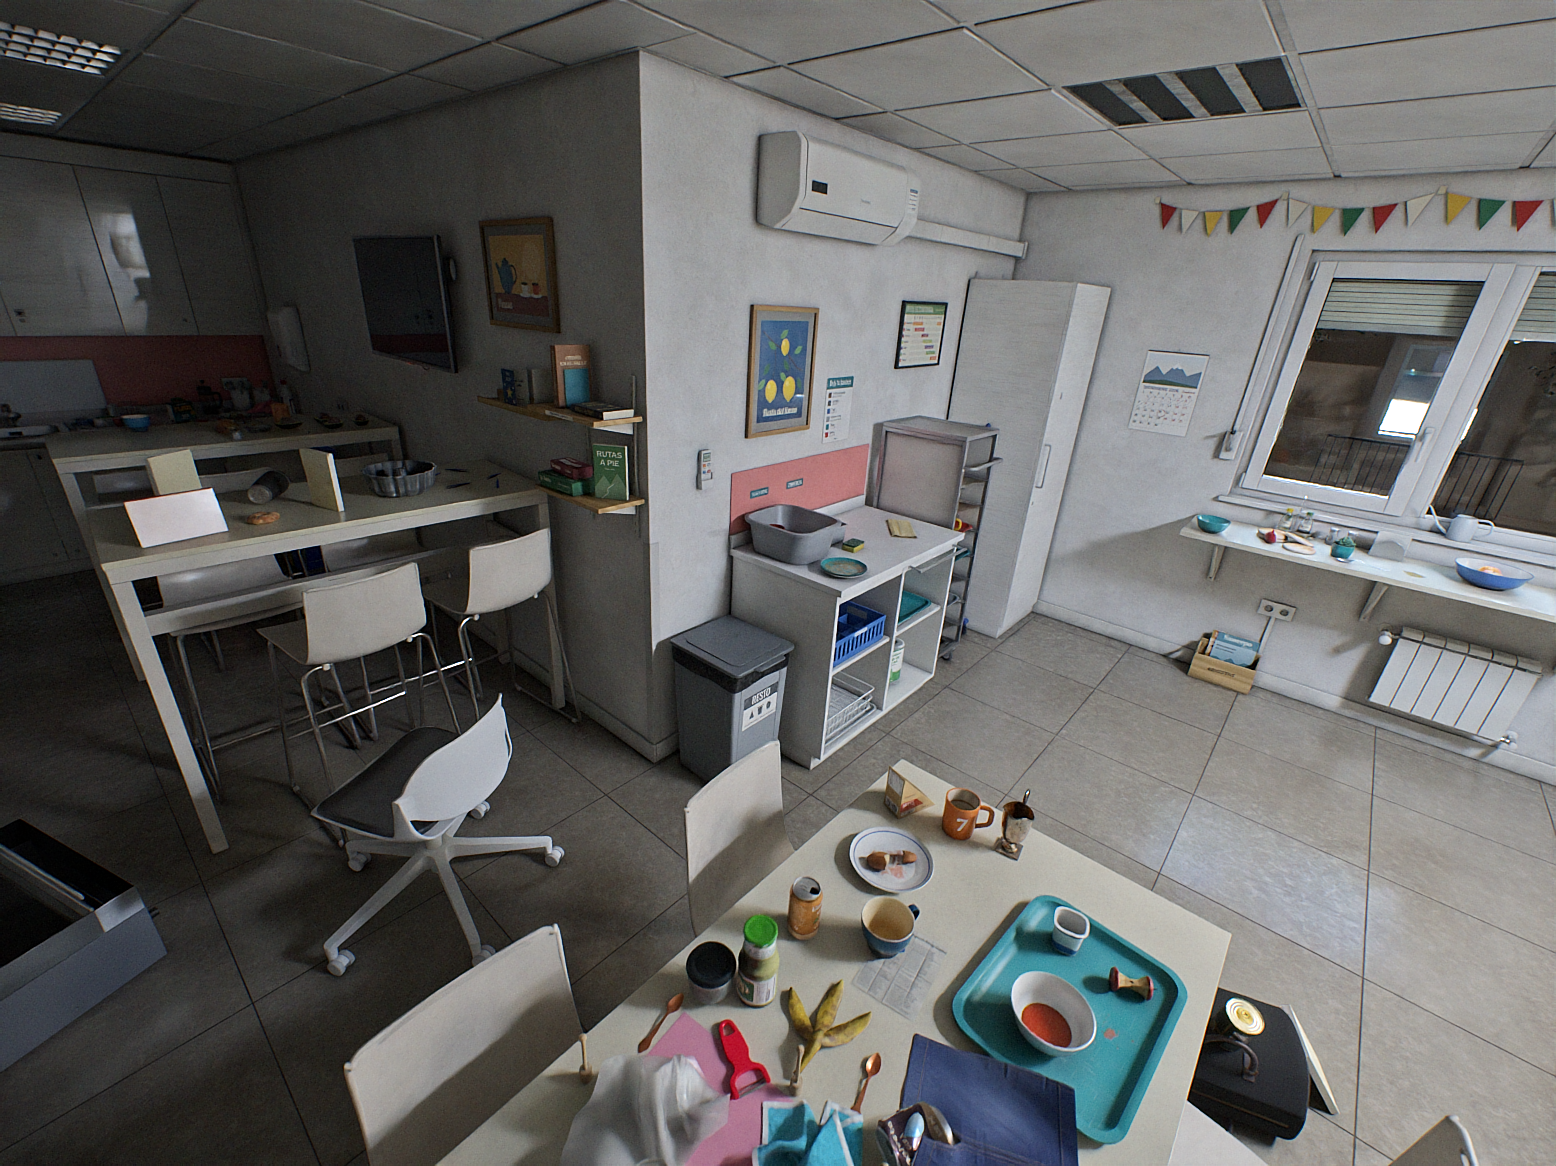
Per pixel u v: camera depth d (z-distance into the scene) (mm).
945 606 3383
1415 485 3220
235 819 2490
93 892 2063
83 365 4462
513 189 2482
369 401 4023
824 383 3014
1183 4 1439
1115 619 4233
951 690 3586
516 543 2555
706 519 2705
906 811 1646
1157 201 3504
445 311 2865
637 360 2275
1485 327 2922
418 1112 1143
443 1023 1142
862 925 1285
